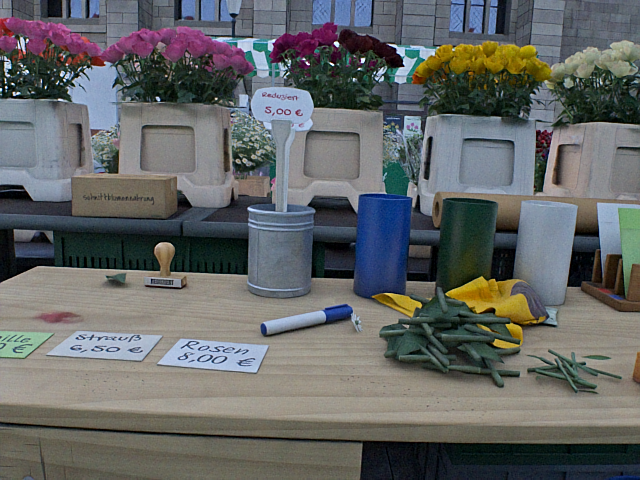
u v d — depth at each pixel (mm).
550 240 739
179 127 1261
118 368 495
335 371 512
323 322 641
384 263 743
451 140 1257
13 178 1249
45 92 1249
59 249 1076
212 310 680
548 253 743
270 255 733
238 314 669
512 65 1151
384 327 608
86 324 607
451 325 598
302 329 625
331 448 429
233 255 1091
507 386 491
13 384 450
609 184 1249
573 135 1343
